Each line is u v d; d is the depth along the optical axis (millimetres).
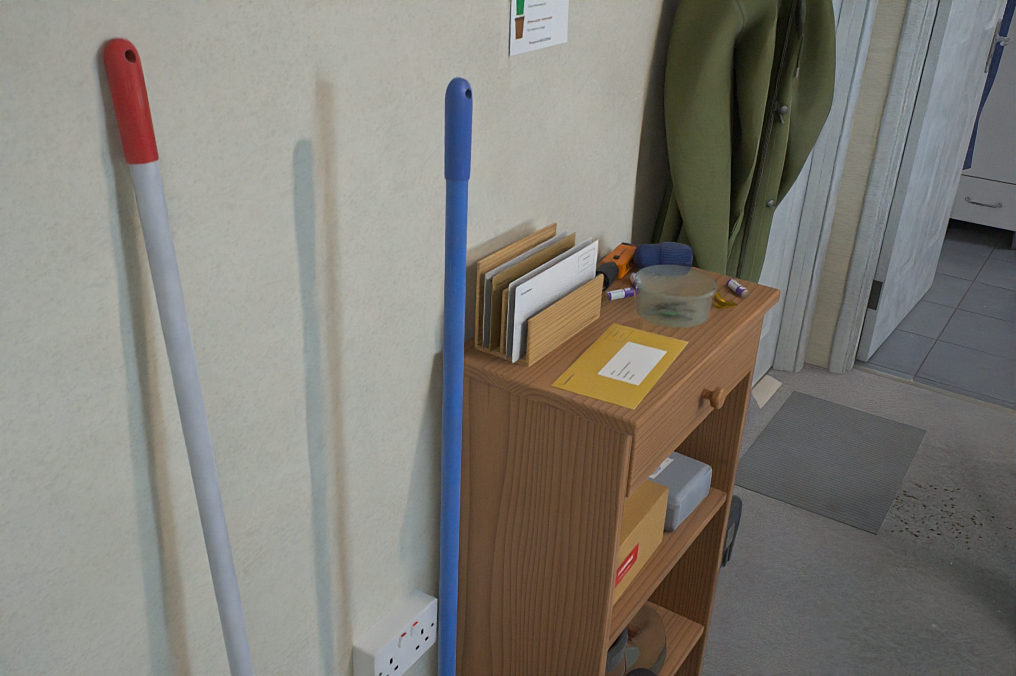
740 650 2084
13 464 837
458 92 942
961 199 4326
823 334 3220
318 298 1109
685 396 1370
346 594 1330
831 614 2196
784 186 1852
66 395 862
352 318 1171
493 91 1289
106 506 935
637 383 1280
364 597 1371
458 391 1094
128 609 997
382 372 1255
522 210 1440
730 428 1701
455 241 1012
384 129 1123
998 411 3047
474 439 1375
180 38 858
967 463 2776
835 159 2906
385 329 1234
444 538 1184
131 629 1009
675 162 1681
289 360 1097
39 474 862
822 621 2175
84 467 900
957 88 3180
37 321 818
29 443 844
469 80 1237
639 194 1780
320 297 1111
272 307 1049
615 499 1272
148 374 932
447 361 1077
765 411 2987
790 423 2918
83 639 958
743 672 2028
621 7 1522
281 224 1026
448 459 1132
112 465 927
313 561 1244
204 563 1073
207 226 942
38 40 752
